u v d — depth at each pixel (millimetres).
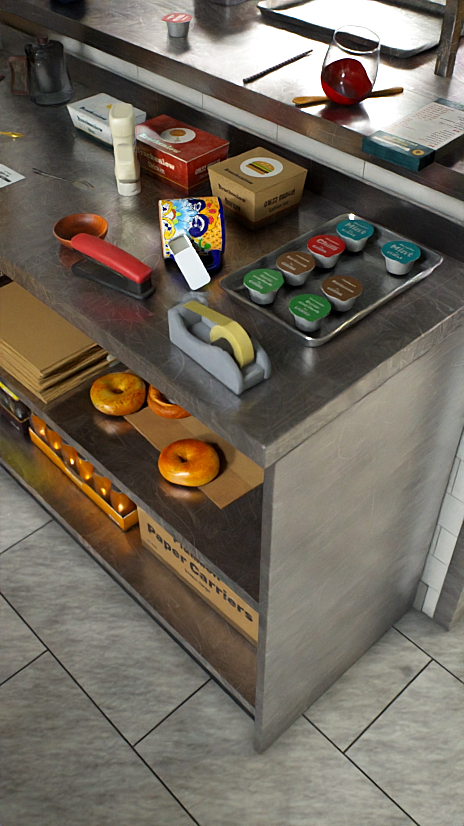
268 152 1342
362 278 1195
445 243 1230
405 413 1190
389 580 1575
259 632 1270
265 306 1145
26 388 1624
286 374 1035
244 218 1300
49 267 1228
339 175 1326
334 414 1023
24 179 1442
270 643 1285
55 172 1461
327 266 1205
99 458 1477
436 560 1669
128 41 1533
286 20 1598
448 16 1322
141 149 1409
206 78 1418
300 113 1291
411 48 1488
